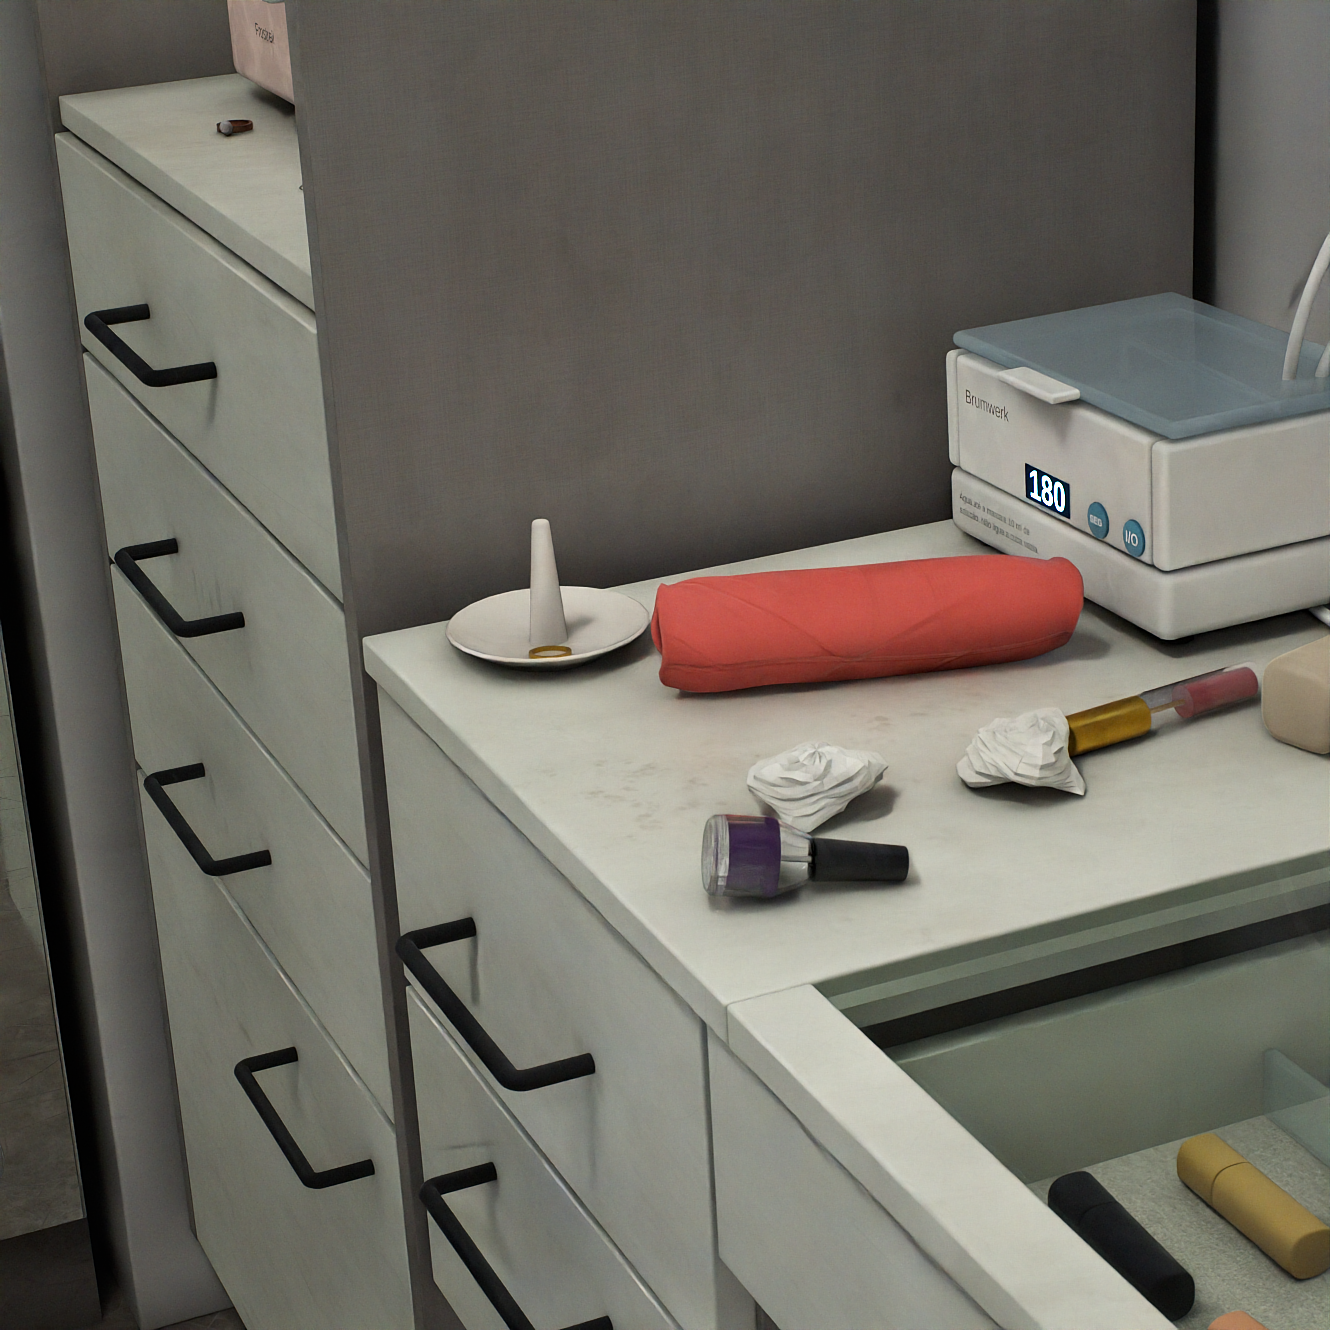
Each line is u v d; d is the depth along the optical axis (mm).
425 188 1366
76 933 2119
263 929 1744
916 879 1136
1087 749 1230
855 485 1510
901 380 1501
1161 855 1144
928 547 1477
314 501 1449
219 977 1891
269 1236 1907
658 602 1299
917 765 1234
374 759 1451
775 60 1415
